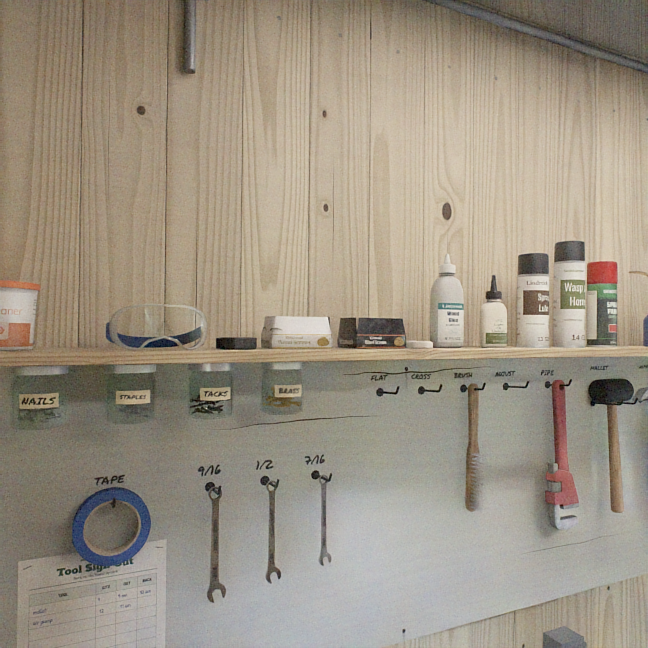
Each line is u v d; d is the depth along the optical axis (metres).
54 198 0.874
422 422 1.140
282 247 1.041
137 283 0.927
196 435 0.938
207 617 0.944
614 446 1.323
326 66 1.083
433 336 1.063
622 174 1.460
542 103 1.335
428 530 1.145
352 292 1.105
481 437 1.207
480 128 1.251
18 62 0.853
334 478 1.051
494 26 1.271
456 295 1.068
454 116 1.219
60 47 0.879
